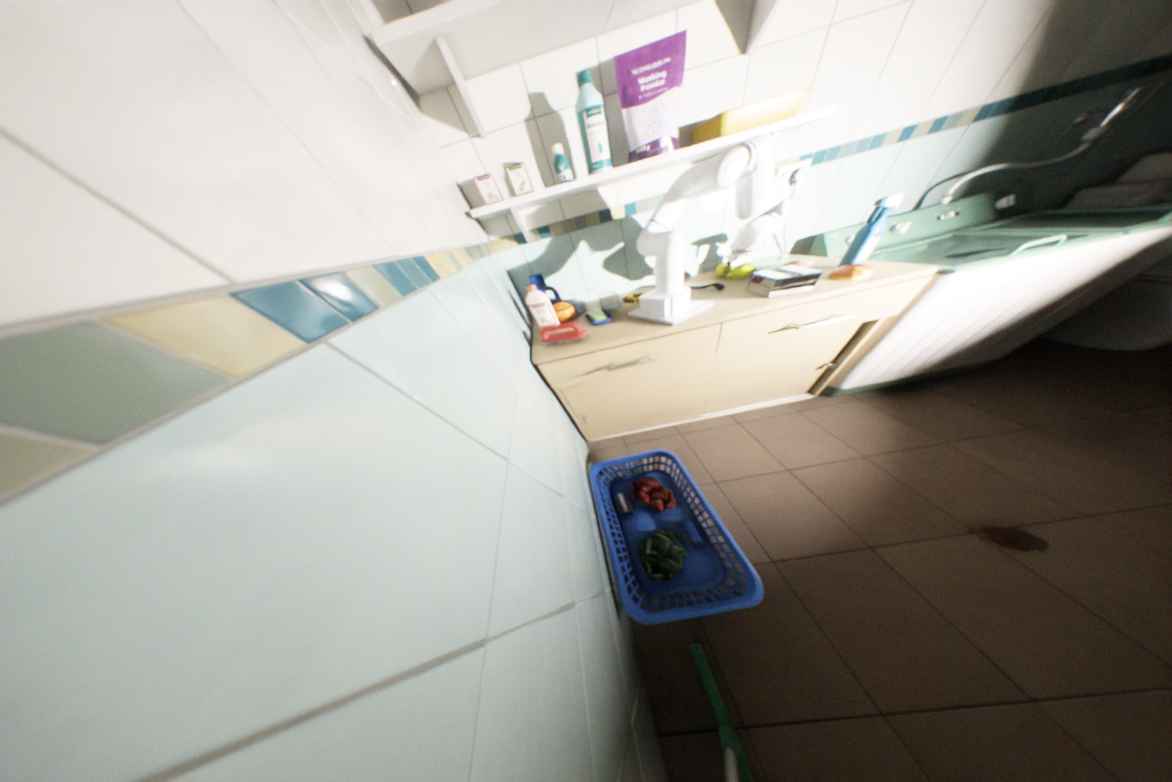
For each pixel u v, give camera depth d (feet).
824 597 2.146
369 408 0.581
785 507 2.774
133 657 0.240
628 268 3.281
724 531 2.193
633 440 4.059
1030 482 2.472
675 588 2.407
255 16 0.704
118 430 0.277
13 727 0.191
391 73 1.683
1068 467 2.500
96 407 0.270
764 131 1.920
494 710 0.596
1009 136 2.629
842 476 2.904
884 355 3.021
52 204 0.290
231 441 0.354
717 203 2.802
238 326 0.410
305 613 0.360
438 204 1.588
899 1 1.875
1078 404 2.969
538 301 2.560
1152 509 2.136
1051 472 2.498
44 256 0.274
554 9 1.510
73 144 0.321
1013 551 2.118
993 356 3.350
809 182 2.746
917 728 1.586
